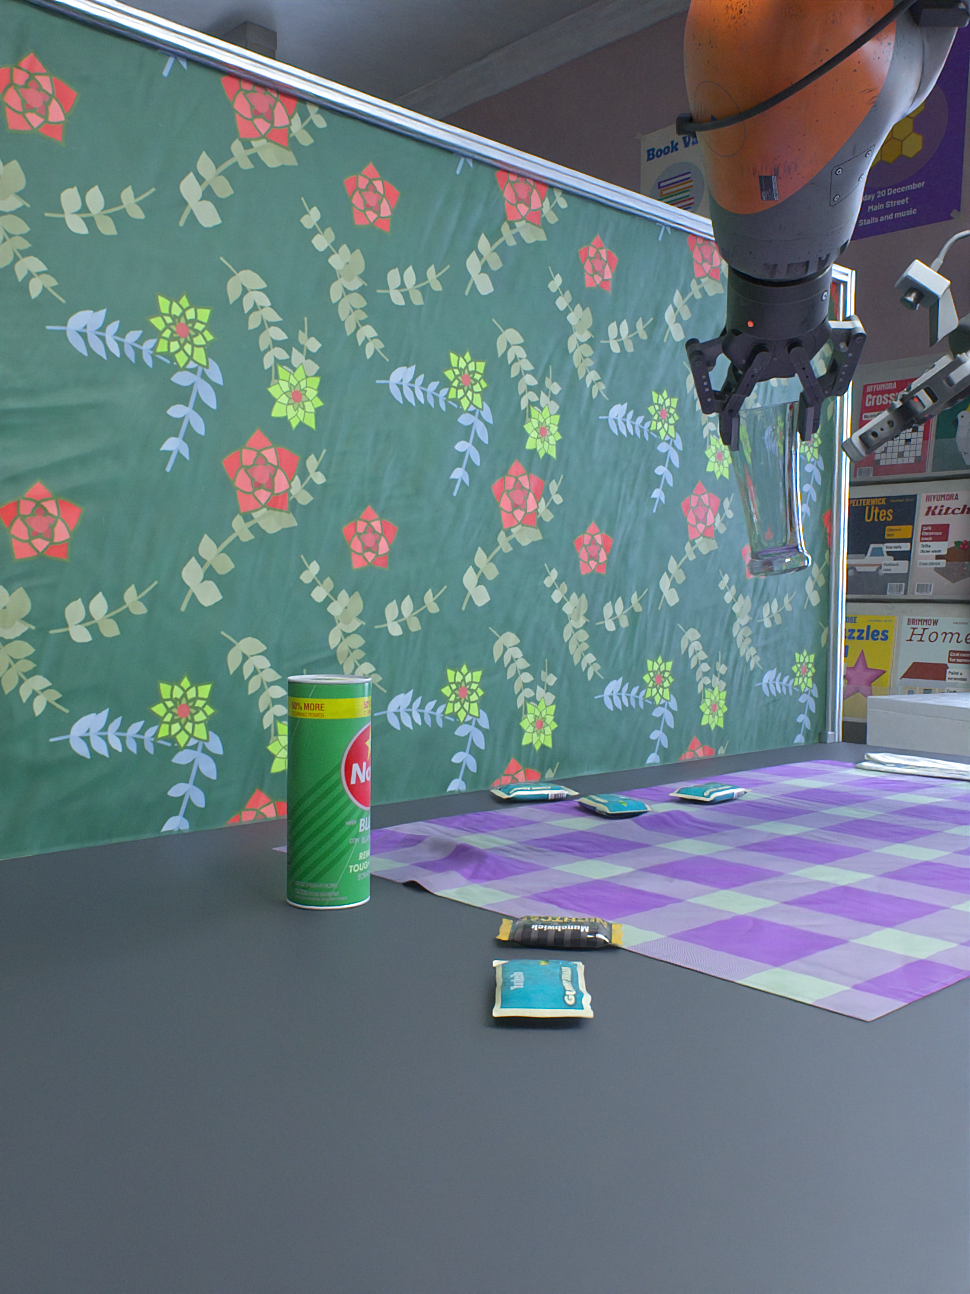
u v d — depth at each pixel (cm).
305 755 92.6
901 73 75.5
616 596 165.5
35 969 78.1
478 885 100.8
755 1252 45.6
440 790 145.0
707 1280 43.7
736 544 184.1
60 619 112.0
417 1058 63.8
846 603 324.5
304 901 93.1
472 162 144.2
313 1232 46.6
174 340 118.7
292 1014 70.2
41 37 108.8
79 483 112.7
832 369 97.1
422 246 139.5
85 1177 50.8
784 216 80.4
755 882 103.2
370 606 136.6
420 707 142.3
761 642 189.7
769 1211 48.6
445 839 115.1
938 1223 48.0
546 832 123.4
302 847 93.0
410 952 82.3
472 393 145.8
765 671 190.8
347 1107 57.7
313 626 131.3
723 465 180.9
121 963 79.4
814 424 99.3
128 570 116.4
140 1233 46.5
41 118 109.0
